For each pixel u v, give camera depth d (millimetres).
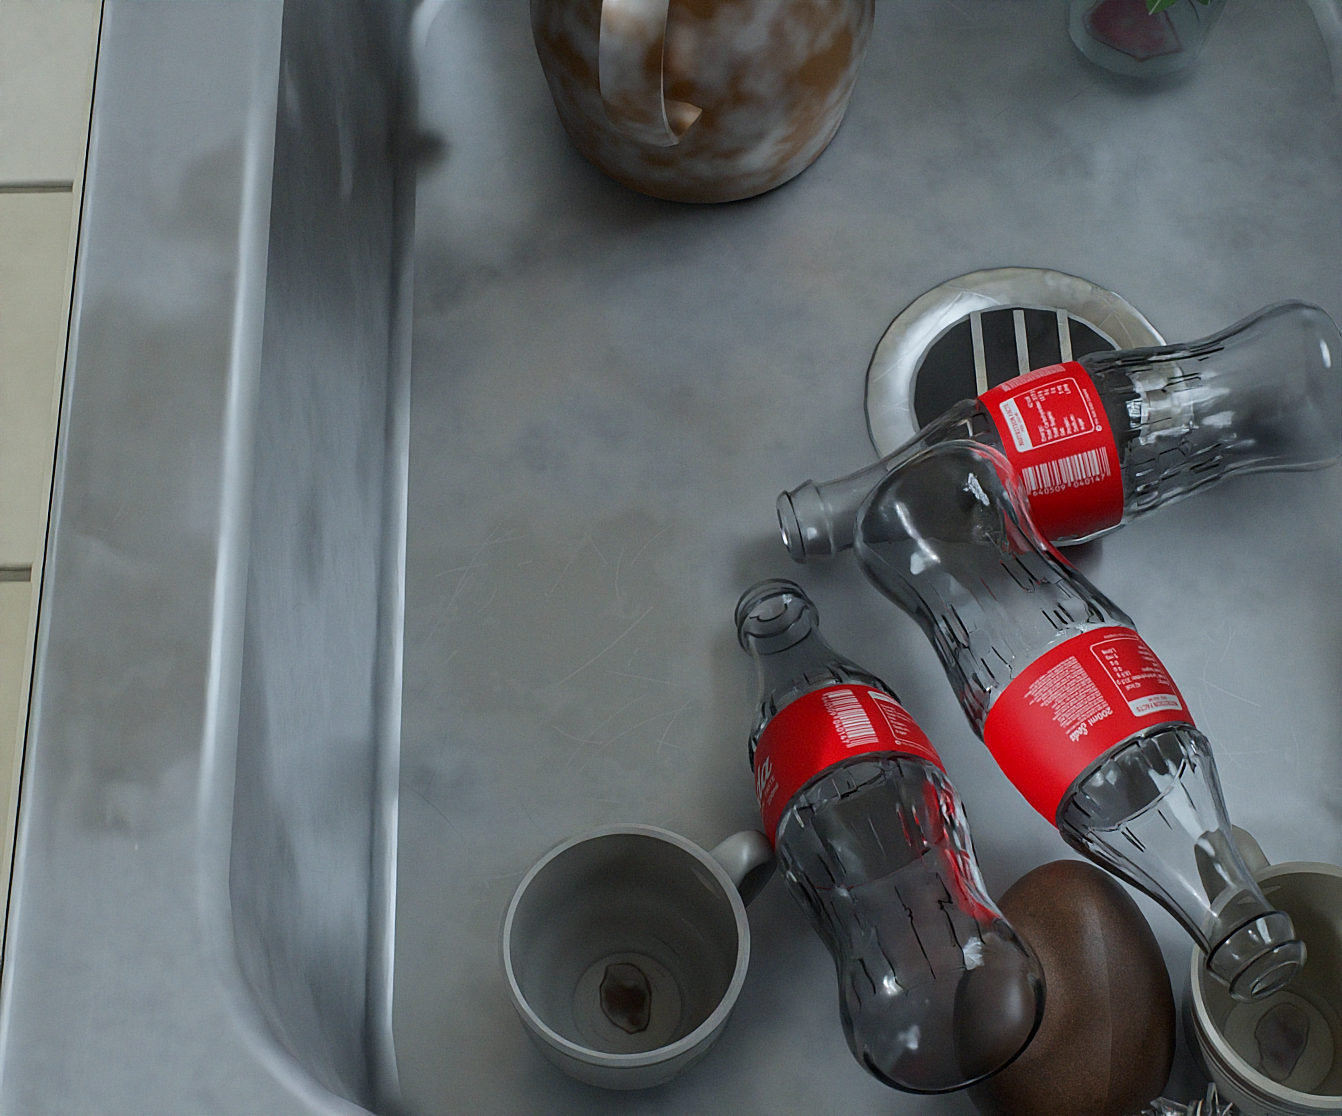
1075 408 754
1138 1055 661
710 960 706
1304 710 764
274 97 670
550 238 846
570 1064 668
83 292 632
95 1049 543
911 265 840
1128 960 663
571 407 815
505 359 823
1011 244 844
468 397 816
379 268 811
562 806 750
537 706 765
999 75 877
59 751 573
